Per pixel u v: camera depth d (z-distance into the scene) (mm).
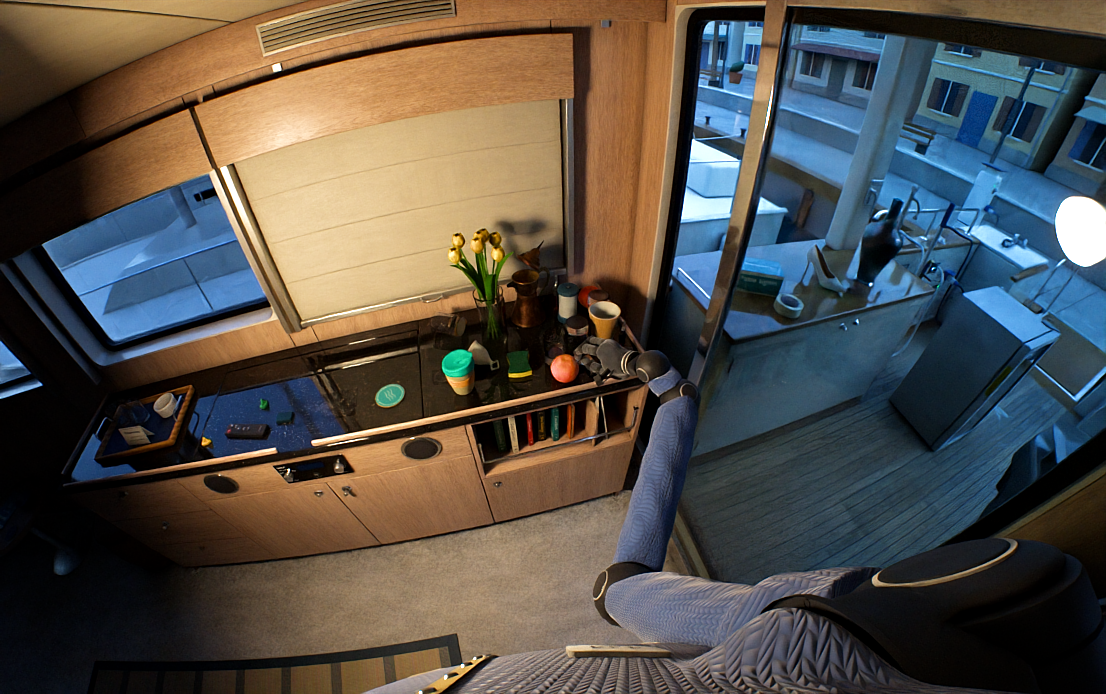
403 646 1335
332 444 1061
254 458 1030
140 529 1187
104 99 619
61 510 1697
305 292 1252
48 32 263
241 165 931
